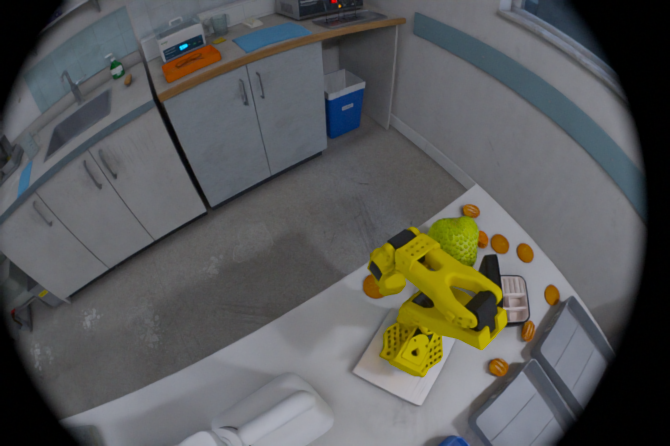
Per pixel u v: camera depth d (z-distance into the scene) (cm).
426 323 34.0
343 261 157.4
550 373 37.1
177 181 142.5
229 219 177.2
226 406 42.3
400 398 42.0
